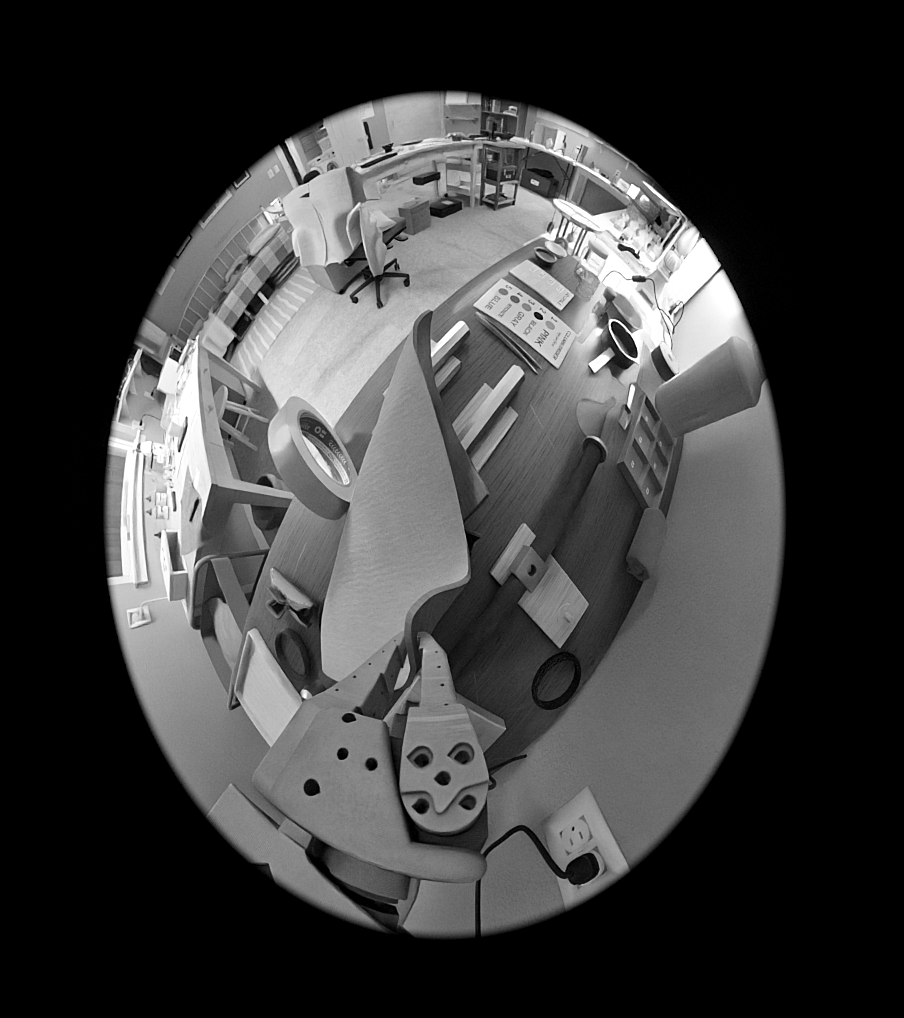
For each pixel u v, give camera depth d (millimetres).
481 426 190
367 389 225
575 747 146
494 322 220
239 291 797
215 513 381
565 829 69
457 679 208
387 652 85
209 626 390
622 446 206
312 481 126
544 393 214
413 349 122
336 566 159
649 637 150
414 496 137
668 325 254
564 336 213
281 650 221
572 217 173
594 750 123
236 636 370
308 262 608
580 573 204
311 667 217
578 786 103
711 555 98
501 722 193
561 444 211
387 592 139
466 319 222
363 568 145
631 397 202
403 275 1018
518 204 1124
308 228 442
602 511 205
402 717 159
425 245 1128
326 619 157
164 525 334
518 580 177
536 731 198
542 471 211
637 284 288
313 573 221
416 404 128
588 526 206
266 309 1220
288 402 123
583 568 204
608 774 87
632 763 73
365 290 1130
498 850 90
